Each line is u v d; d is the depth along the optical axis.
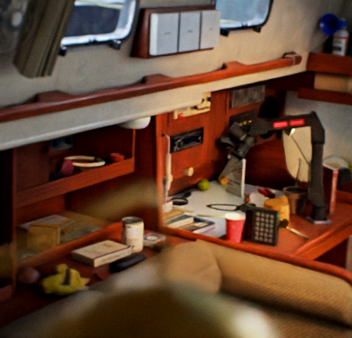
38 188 2.949
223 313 0.319
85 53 2.562
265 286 3.079
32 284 2.868
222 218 3.798
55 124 2.564
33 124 2.479
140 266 2.942
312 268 3.121
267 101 4.142
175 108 3.113
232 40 3.291
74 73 2.553
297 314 3.050
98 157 3.498
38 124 2.498
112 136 3.443
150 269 2.908
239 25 3.285
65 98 2.476
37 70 2.242
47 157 2.962
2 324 2.561
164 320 0.307
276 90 4.229
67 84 2.544
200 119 3.667
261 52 3.534
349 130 4.513
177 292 0.320
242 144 3.759
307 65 3.953
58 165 3.156
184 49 2.858
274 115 4.228
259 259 3.185
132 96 2.754
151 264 2.949
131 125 2.974
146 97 2.928
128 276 2.831
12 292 2.757
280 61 3.582
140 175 3.443
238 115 3.936
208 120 3.725
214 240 3.321
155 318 0.307
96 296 0.328
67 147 3.494
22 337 2.380
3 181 2.693
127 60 2.756
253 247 3.247
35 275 2.883
